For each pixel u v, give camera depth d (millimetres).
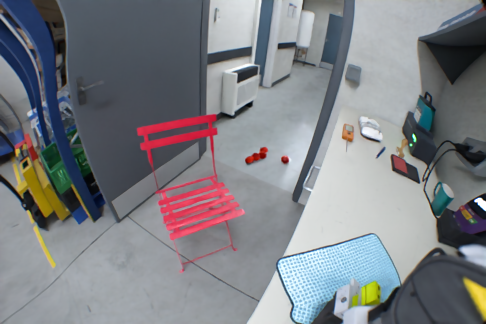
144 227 1426
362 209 507
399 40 753
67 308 773
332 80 1118
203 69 1648
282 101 3552
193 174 1918
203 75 1682
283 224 1561
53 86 761
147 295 1048
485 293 57
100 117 1004
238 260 1306
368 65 966
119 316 884
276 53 3729
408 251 391
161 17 1028
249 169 2040
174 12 1083
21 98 2423
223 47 2261
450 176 551
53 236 1171
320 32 5923
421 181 625
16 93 2328
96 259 1156
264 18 3313
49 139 1502
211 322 975
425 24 617
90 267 1095
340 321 203
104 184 1192
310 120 3055
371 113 1099
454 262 65
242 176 1953
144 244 1320
